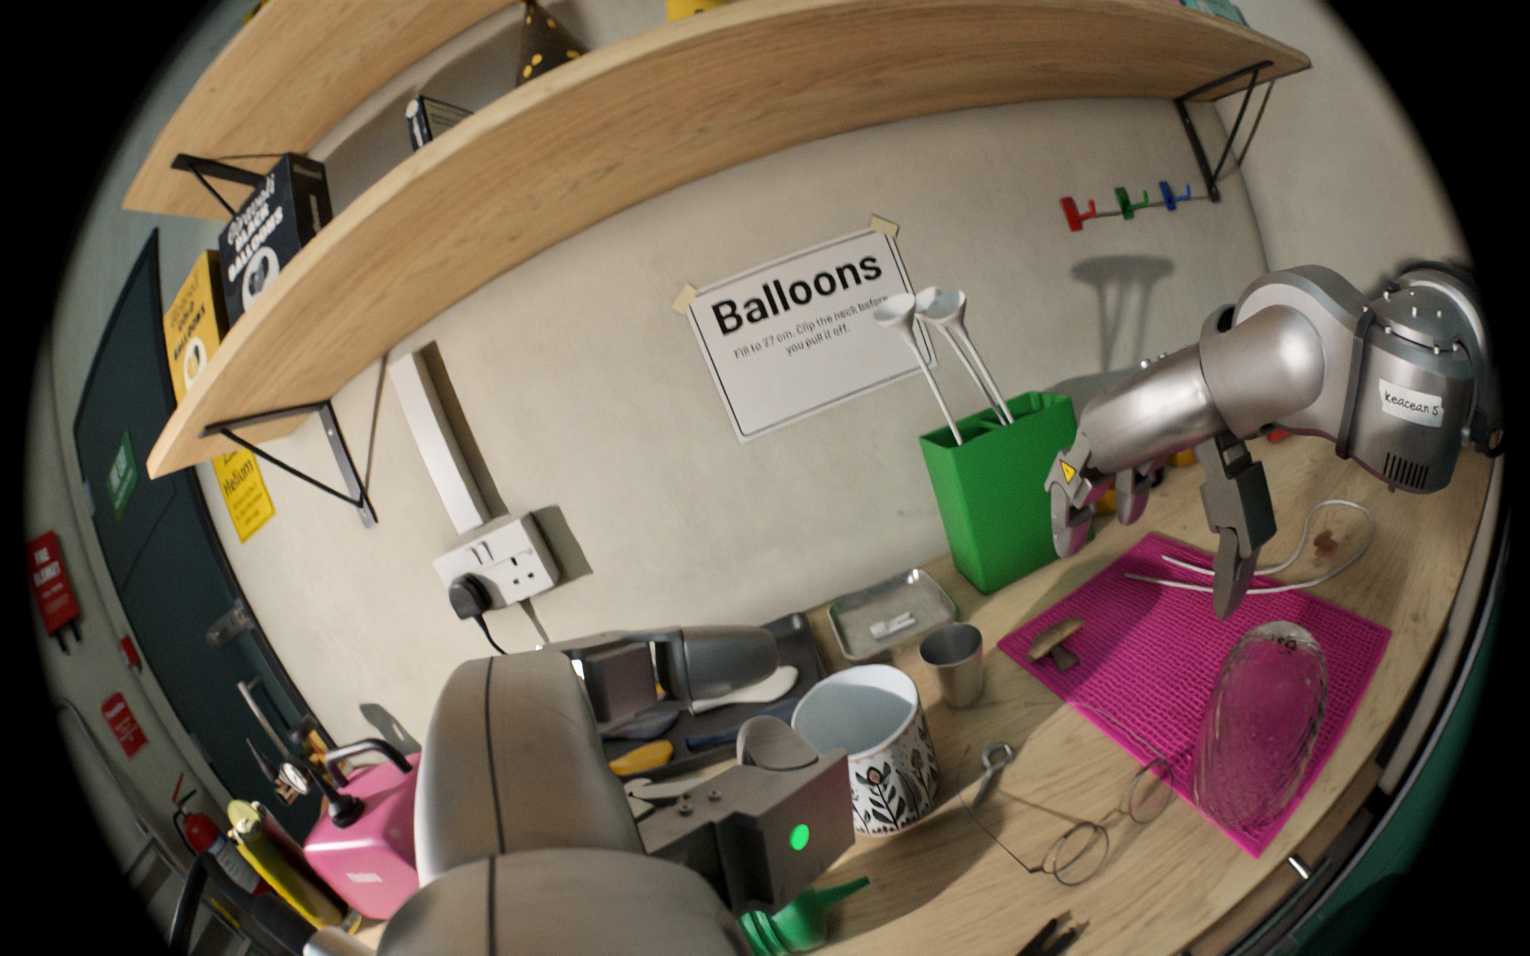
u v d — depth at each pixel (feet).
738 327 1.670
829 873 0.856
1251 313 0.356
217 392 0.827
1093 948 0.463
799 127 1.344
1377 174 0.617
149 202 0.597
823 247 1.615
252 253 0.845
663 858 0.234
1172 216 1.612
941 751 1.058
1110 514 1.616
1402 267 0.714
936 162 1.547
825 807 0.319
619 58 0.705
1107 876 0.573
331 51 0.839
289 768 1.227
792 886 0.276
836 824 0.325
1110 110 1.471
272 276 0.879
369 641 1.890
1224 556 0.528
